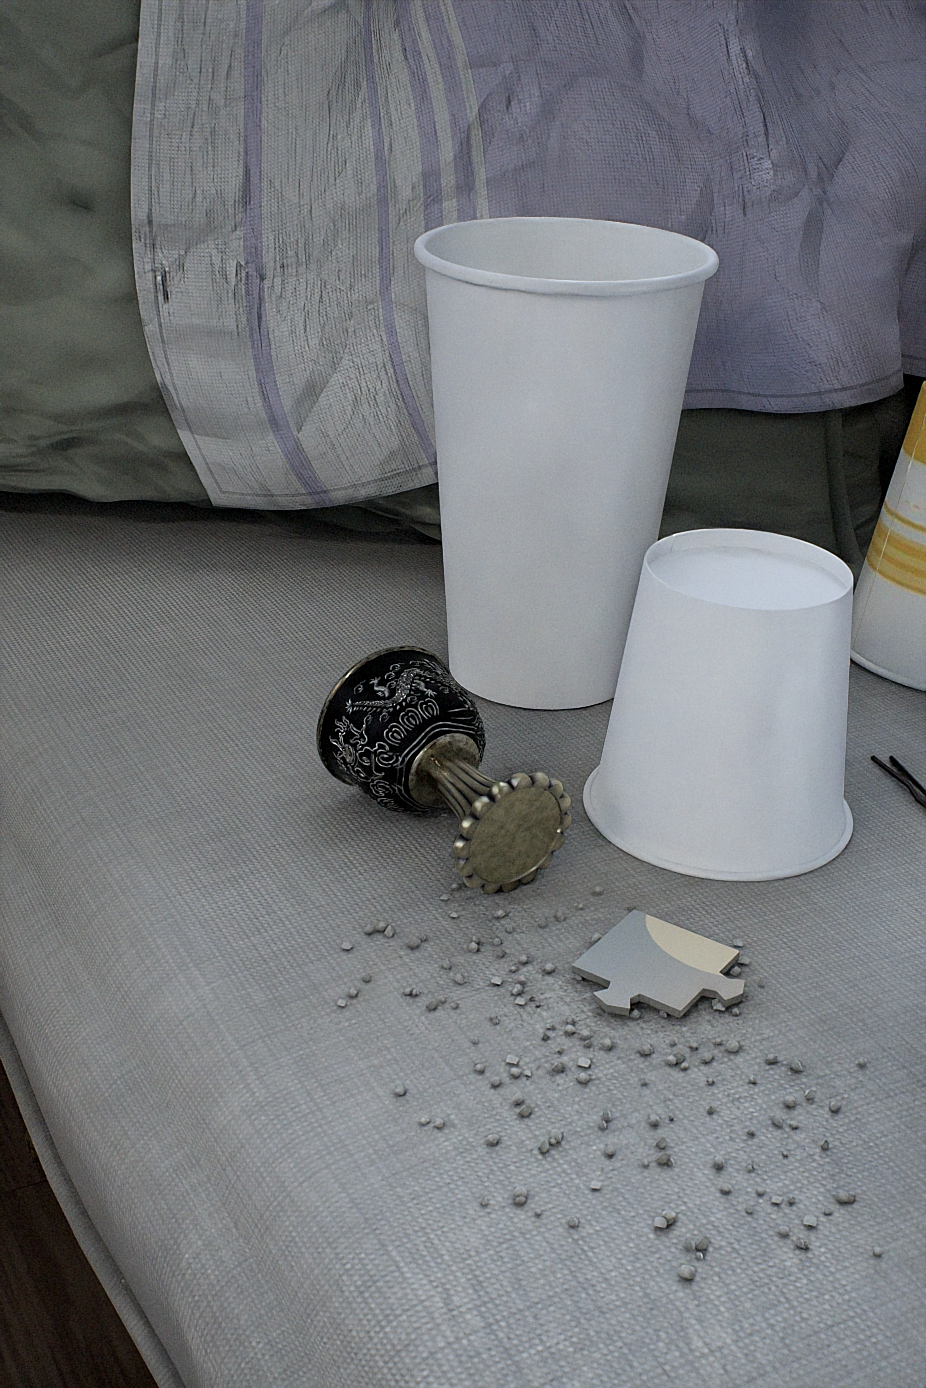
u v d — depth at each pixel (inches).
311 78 24.12
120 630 24.16
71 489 26.92
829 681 18.62
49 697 22.62
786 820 18.92
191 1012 17.12
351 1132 15.52
